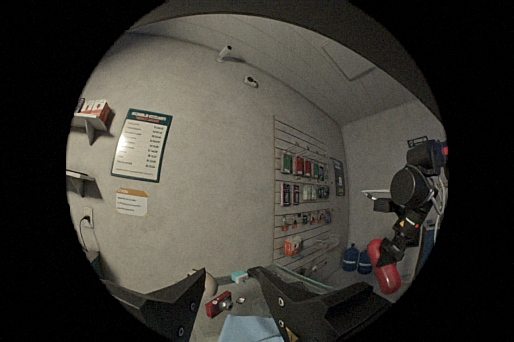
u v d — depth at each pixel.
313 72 1.298
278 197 1.133
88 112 0.337
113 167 0.507
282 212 1.132
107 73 0.443
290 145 1.334
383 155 1.646
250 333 0.168
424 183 0.110
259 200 1.044
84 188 0.365
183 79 0.829
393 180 0.167
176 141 0.766
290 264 1.092
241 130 1.057
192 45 0.892
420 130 1.049
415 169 0.126
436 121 0.763
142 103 0.644
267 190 1.103
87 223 0.335
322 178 1.554
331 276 1.533
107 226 0.429
